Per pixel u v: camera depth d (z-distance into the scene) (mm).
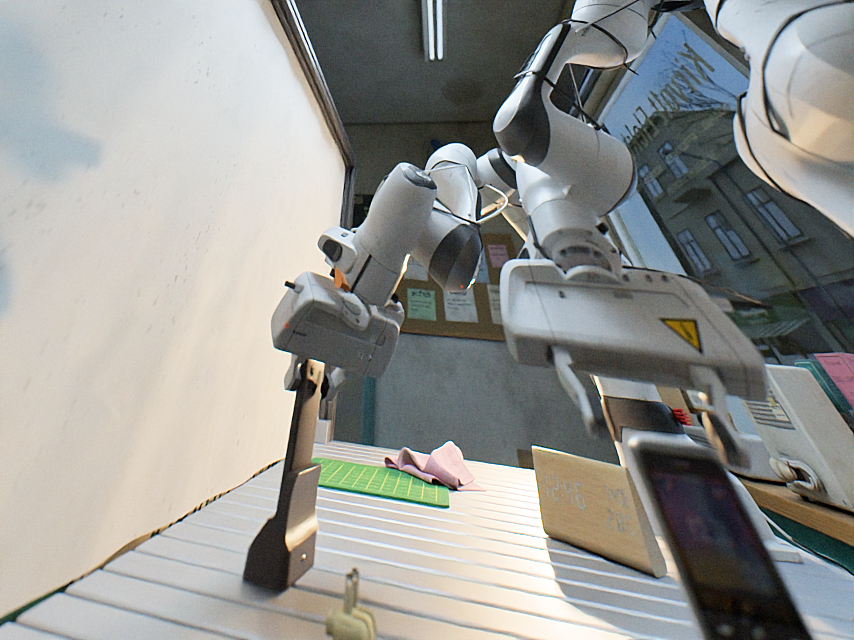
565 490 466
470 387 2035
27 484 265
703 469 191
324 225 1054
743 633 152
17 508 258
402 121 3616
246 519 419
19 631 231
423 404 2011
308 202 943
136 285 375
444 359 2148
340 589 307
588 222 369
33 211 274
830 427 727
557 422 1879
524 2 2345
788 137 280
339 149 1303
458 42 2681
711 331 265
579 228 359
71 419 299
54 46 306
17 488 259
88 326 320
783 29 273
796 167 285
